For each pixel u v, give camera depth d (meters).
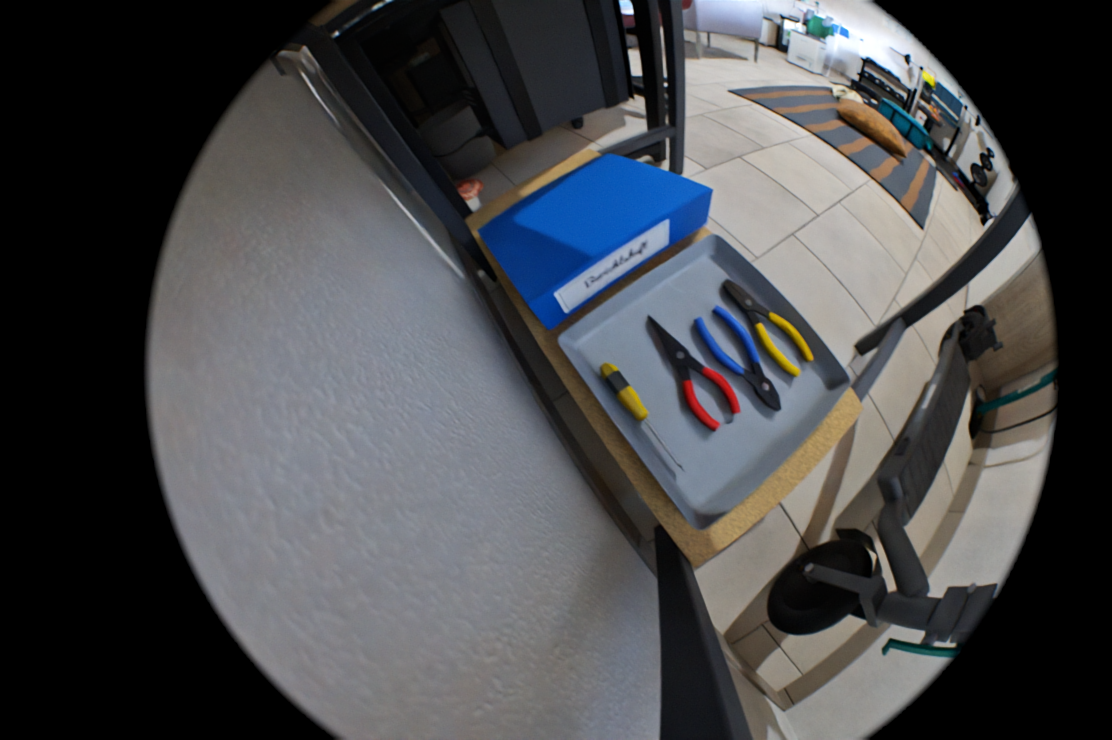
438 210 0.441
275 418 0.056
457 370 0.268
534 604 0.130
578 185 0.444
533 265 0.366
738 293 0.363
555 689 0.077
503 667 0.072
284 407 0.063
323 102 0.129
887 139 0.611
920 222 0.538
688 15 0.780
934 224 0.533
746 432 0.323
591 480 0.445
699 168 0.728
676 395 0.351
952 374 0.295
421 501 0.117
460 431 0.203
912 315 0.302
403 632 0.053
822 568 0.290
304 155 0.103
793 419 0.316
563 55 0.367
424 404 0.177
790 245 0.605
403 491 0.110
